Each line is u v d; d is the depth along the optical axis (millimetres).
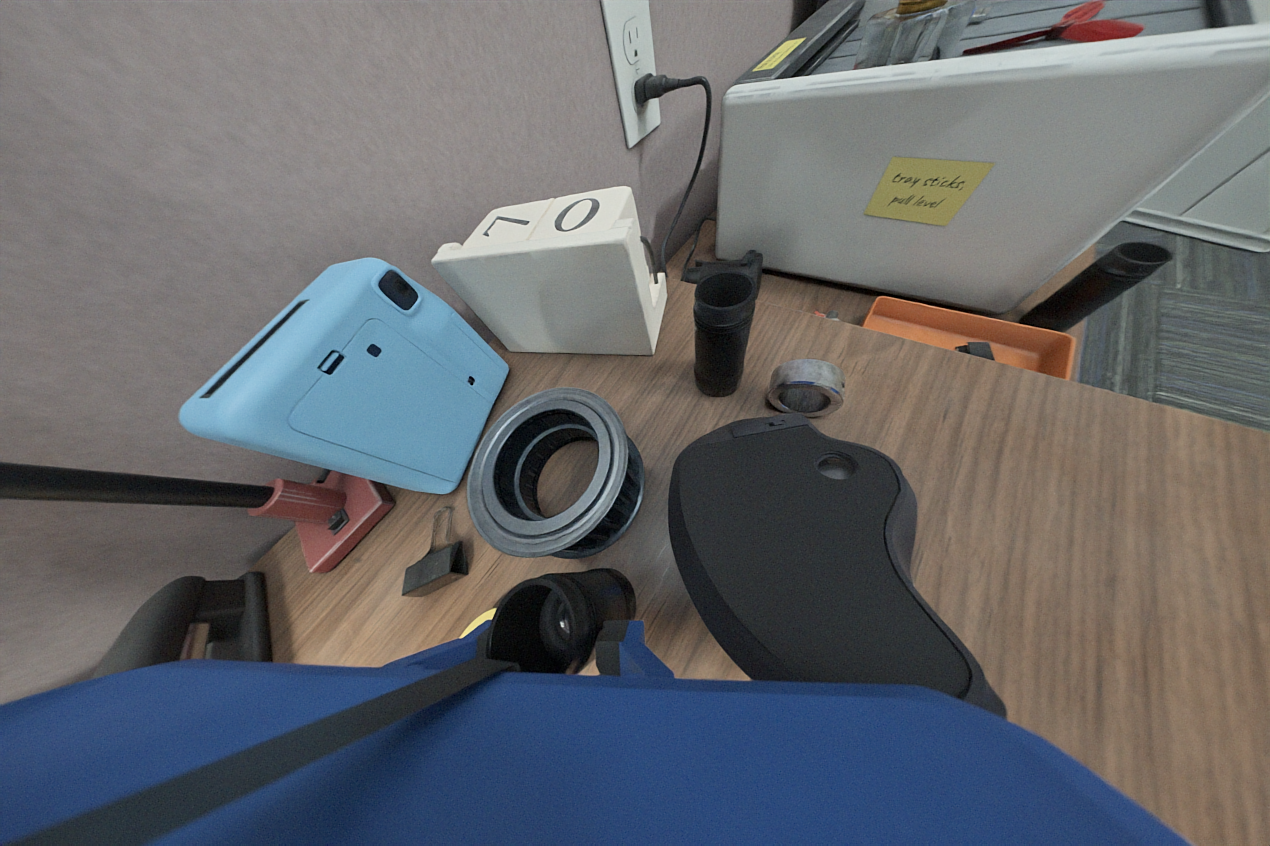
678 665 130
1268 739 87
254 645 177
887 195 269
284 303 185
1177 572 109
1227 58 147
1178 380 716
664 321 248
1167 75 159
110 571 177
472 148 226
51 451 145
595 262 164
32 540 151
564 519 129
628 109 313
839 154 267
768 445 133
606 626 97
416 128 197
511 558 174
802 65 339
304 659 173
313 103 161
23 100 110
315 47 154
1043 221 225
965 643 113
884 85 222
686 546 124
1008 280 263
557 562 166
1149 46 159
